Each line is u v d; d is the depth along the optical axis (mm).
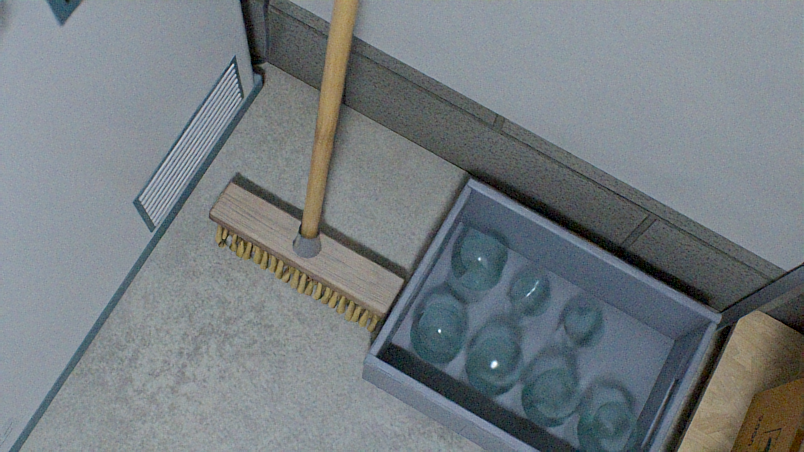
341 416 1476
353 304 1476
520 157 1446
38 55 898
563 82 1196
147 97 1176
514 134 1391
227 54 1352
